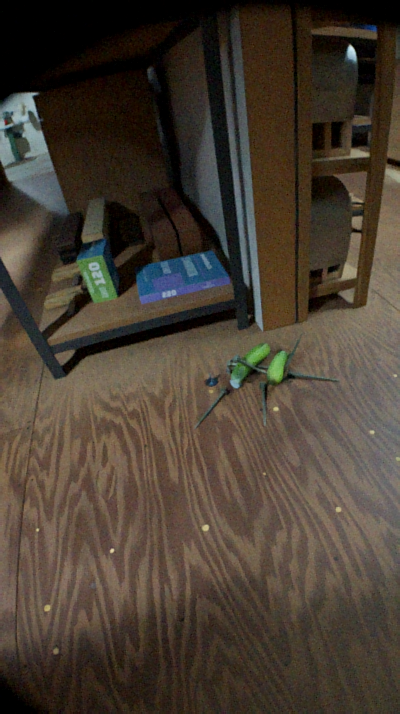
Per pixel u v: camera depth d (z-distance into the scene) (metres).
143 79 1.416
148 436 0.858
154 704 0.472
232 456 0.801
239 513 0.701
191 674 0.504
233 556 0.640
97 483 0.767
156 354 1.094
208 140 1.091
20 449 0.848
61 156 1.514
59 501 0.737
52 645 0.531
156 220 1.325
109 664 0.513
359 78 3.126
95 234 1.218
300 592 0.588
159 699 0.477
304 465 0.772
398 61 2.243
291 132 0.768
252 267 1.042
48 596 0.592
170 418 0.896
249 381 0.980
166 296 1.062
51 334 0.968
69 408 0.944
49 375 1.055
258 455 0.799
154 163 1.694
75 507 0.726
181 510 0.712
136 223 1.606
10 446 0.856
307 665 0.506
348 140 0.888
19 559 0.643
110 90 1.399
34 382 1.036
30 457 0.828
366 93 3.557
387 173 2.656
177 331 1.179
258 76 0.665
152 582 0.611
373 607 0.561
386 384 0.939
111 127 1.512
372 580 0.593
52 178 3.708
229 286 1.096
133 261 1.292
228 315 1.232
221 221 1.259
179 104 1.369
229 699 0.477
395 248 1.569
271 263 0.989
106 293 1.067
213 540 0.664
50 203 2.743
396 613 0.551
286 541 0.654
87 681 0.492
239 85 0.694
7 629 0.544
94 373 1.047
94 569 0.629
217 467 0.782
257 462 0.785
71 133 1.464
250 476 0.760
